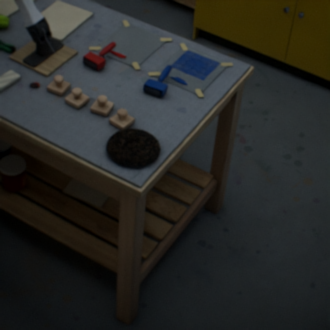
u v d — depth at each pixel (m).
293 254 3.545
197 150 4.052
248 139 4.170
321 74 4.509
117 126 2.782
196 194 3.449
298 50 4.501
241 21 4.597
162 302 3.238
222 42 4.844
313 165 4.060
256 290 3.350
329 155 4.139
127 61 3.126
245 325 3.188
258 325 3.195
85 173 2.732
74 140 2.712
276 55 4.600
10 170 3.242
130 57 3.151
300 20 4.385
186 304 3.245
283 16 4.429
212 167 3.535
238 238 3.590
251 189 3.864
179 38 3.302
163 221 3.294
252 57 4.788
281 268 3.469
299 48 4.490
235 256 3.498
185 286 3.325
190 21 5.044
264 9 4.469
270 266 3.472
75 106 2.842
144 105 2.915
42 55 3.045
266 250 3.548
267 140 4.181
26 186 3.355
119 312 3.095
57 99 2.882
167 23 4.993
